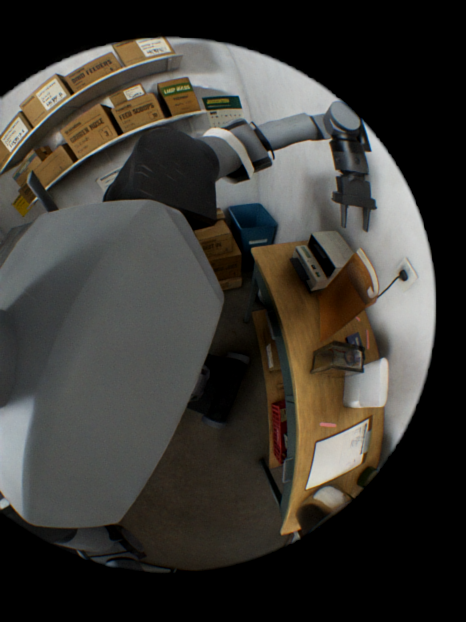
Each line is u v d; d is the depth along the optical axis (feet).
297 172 1.699
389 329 0.603
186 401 0.211
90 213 0.241
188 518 1.769
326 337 1.172
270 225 3.780
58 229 0.247
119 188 0.480
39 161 1.905
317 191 1.466
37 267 0.208
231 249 3.937
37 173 2.141
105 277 0.170
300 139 0.407
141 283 0.190
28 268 0.216
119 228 0.197
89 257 0.183
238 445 2.878
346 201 0.458
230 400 3.107
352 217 0.963
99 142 1.976
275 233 3.823
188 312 0.224
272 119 1.224
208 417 3.164
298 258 1.668
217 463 2.766
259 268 2.069
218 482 2.405
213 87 1.131
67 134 1.566
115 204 0.235
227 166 0.587
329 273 1.394
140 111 1.490
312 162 1.173
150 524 1.731
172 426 0.193
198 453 3.083
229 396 3.161
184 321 0.219
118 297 0.174
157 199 0.352
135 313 0.183
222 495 2.097
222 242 3.725
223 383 3.356
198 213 0.433
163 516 1.945
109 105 1.516
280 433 1.924
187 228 0.276
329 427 0.780
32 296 0.180
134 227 0.196
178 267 0.222
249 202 4.227
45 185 2.526
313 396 1.066
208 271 0.274
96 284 0.165
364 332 0.998
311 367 1.223
